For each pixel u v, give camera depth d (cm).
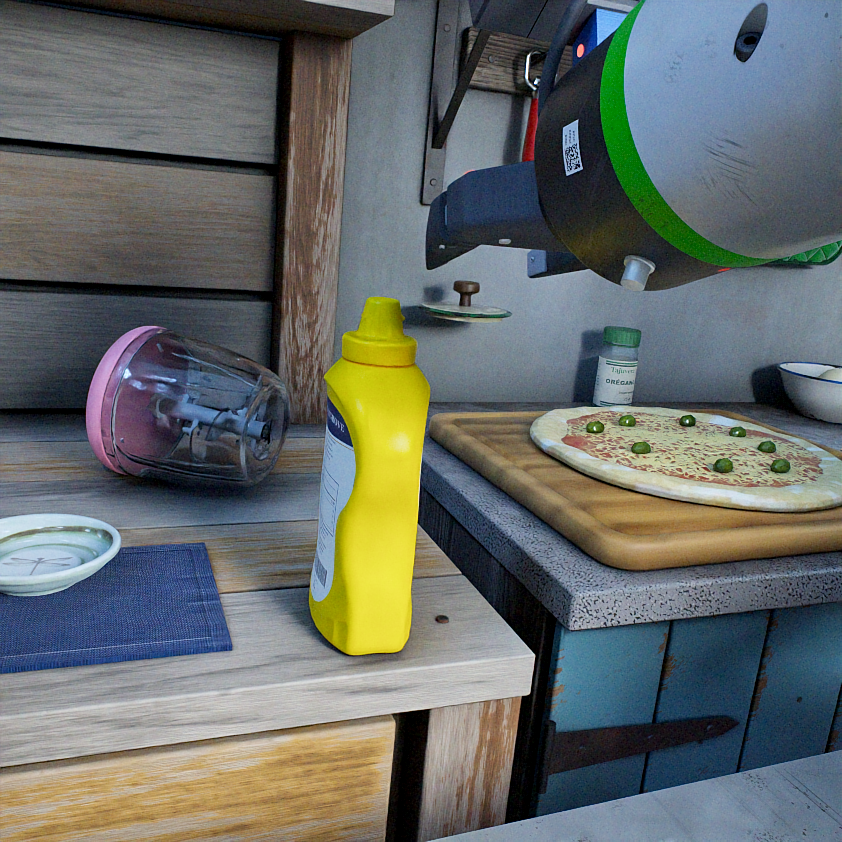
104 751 40.4
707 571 59.0
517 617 63.3
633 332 100.0
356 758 45.6
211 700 41.7
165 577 52.4
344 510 44.1
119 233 83.0
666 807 36.8
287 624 48.7
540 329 105.4
